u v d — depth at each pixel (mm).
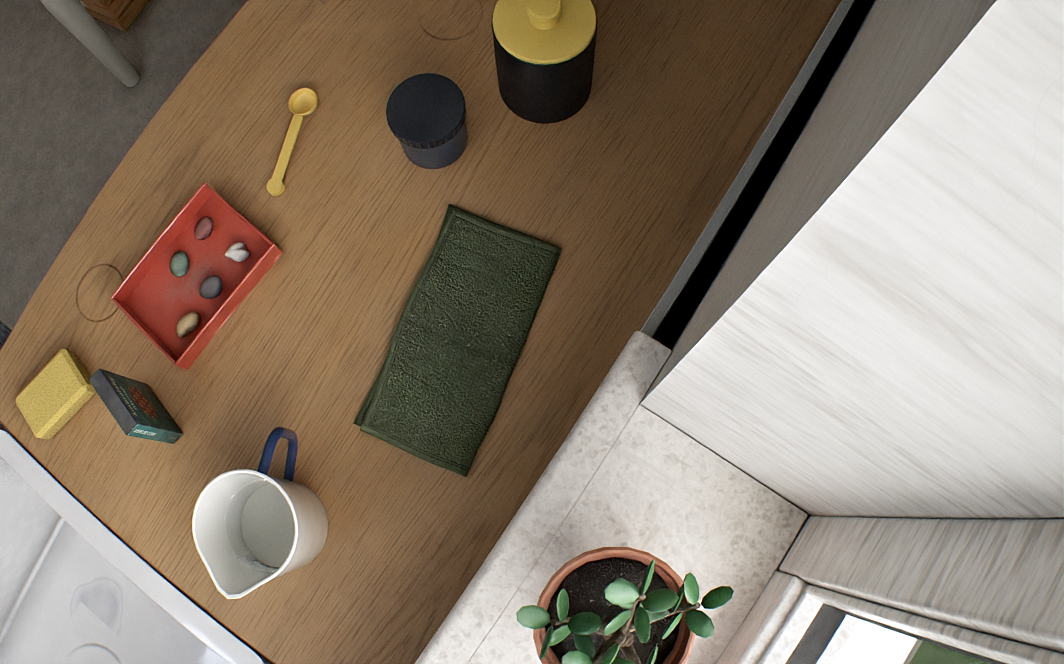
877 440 357
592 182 844
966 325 212
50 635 992
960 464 312
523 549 634
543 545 634
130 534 790
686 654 525
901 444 340
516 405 805
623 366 658
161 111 876
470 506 789
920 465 348
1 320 1777
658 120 855
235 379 817
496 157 851
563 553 633
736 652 585
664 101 859
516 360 807
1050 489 268
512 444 799
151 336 799
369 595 776
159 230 849
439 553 782
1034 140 132
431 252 835
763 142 742
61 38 1919
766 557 627
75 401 792
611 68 867
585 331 816
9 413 817
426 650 626
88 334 830
